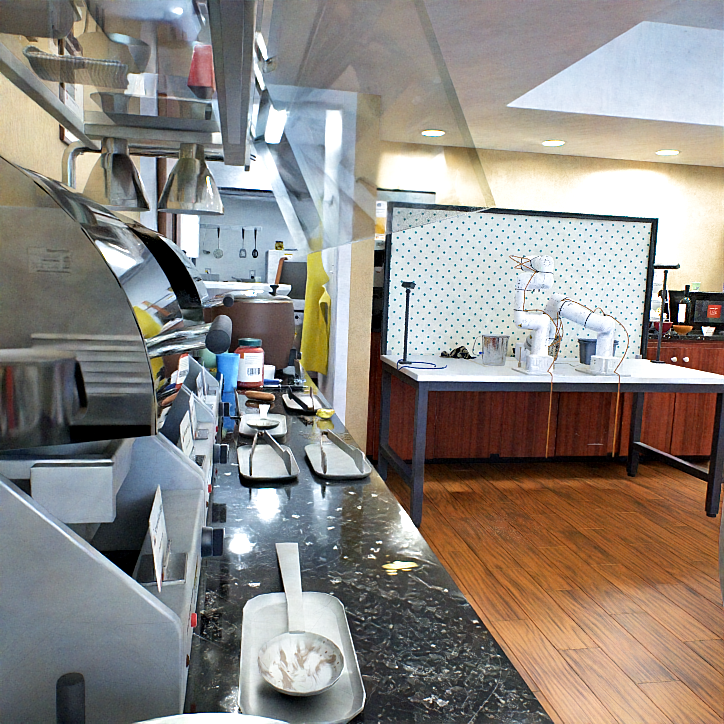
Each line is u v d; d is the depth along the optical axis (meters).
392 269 3.865
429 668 0.567
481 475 4.172
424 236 3.876
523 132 4.135
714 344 4.480
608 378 3.330
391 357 3.785
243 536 0.835
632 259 4.142
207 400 1.272
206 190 1.505
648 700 1.958
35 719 0.437
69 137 1.818
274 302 2.142
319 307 4.318
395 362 3.567
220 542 0.694
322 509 0.943
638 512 3.595
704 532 3.336
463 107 3.596
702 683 2.053
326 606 0.660
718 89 3.738
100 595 0.435
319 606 0.660
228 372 1.821
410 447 4.166
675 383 3.407
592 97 3.613
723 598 2.459
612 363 3.356
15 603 0.426
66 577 0.429
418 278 3.900
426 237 3.879
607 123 3.823
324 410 1.529
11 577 0.423
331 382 3.606
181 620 0.471
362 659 0.577
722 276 5.142
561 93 3.580
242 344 1.900
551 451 4.343
